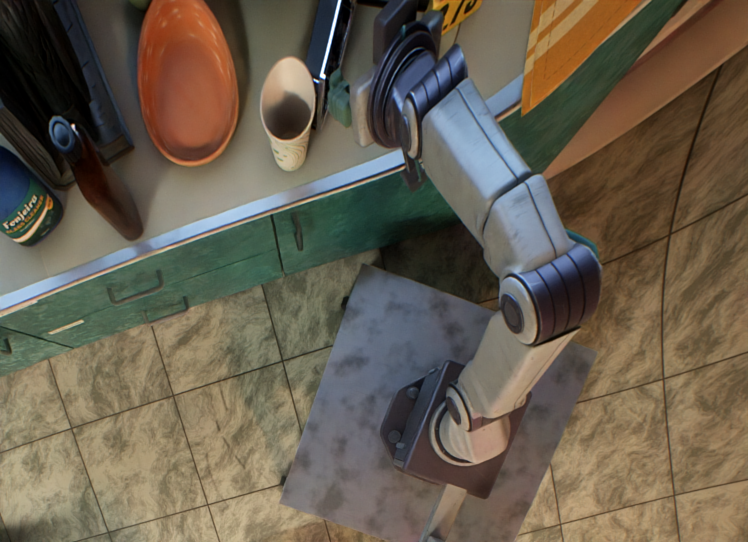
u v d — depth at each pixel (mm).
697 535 1410
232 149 800
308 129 703
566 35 746
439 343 1027
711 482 1375
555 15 744
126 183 824
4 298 884
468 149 432
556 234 395
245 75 779
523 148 930
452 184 460
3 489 1550
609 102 1134
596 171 1235
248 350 1395
